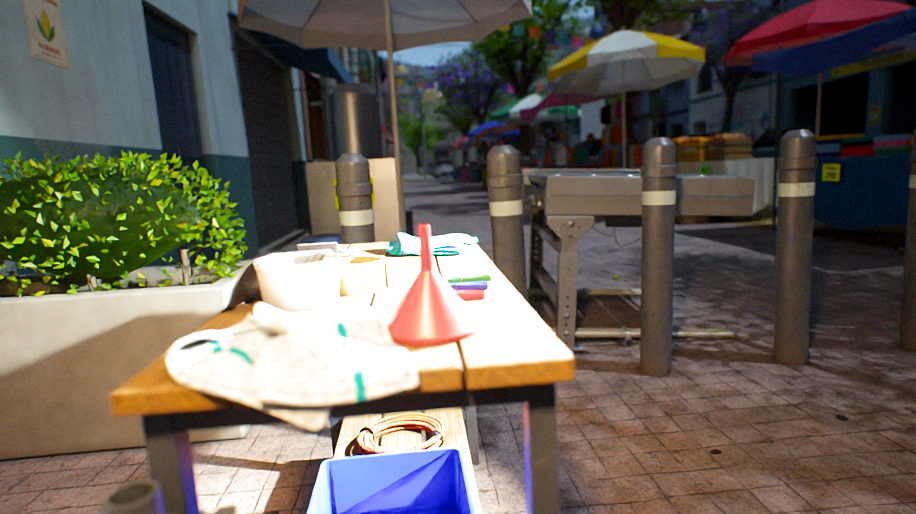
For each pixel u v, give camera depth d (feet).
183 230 6.034
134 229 5.944
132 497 1.601
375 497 3.436
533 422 1.829
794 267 6.852
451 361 1.753
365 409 1.772
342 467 3.392
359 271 2.769
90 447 5.692
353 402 1.600
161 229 5.983
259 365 1.640
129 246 6.009
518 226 6.459
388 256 4.006
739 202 7.699
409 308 1.997
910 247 7.153
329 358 1.671
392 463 3.422
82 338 5.518
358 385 1.628
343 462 3.389
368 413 1.775
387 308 2.480
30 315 5.442
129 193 6.004
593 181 7.662
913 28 12.640
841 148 16.218
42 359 5.516
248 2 12.790
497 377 1.707
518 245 6.486
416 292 2.017
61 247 5.892
